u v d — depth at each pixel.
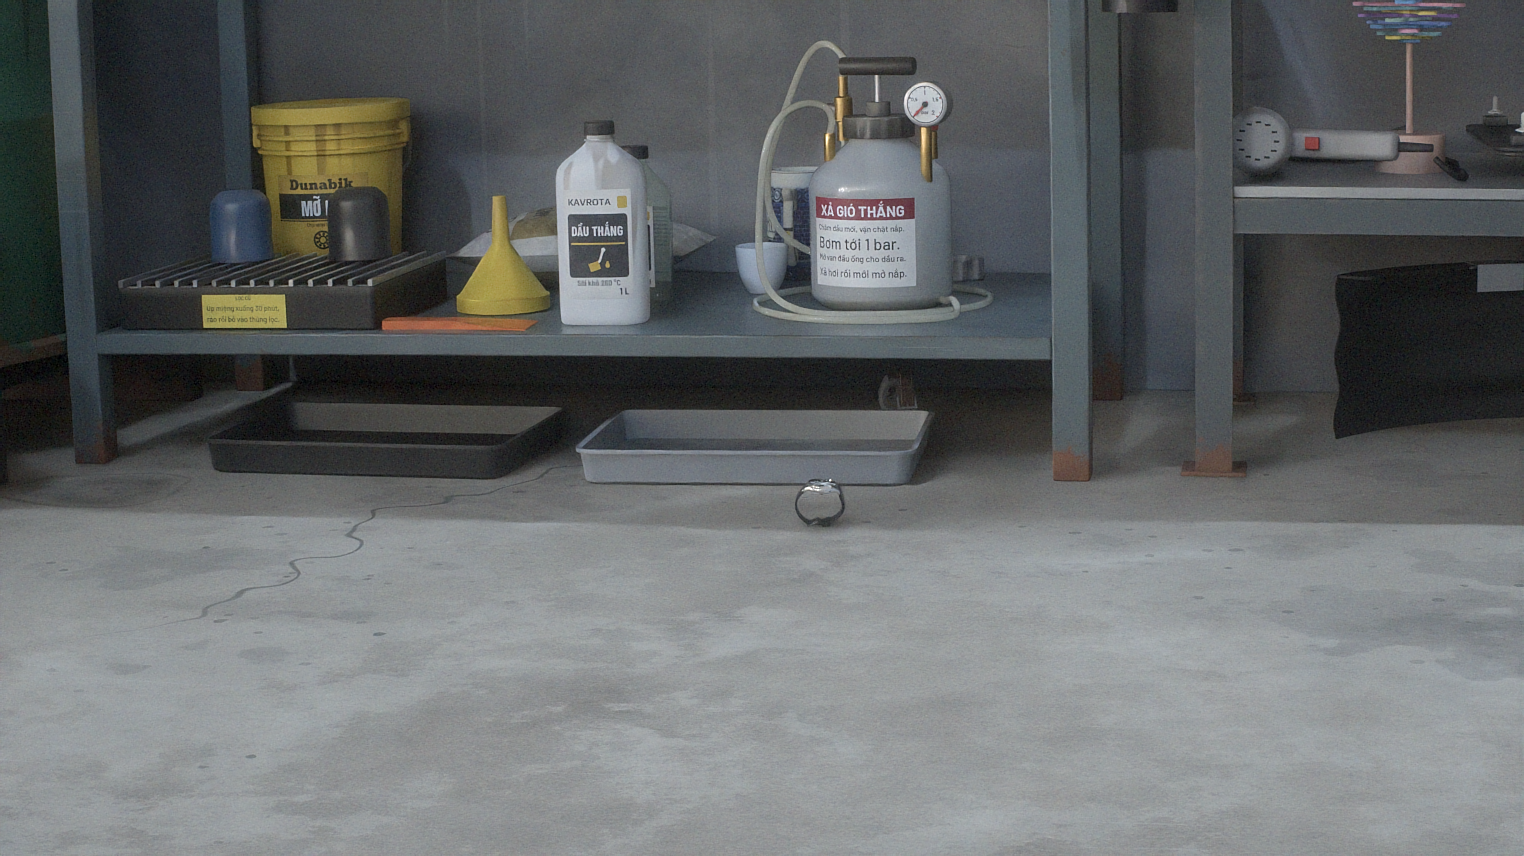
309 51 3.446
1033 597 2.284
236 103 3.403
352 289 2.921
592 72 3.368
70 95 2.925
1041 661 2.082
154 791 1.808
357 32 3.427
